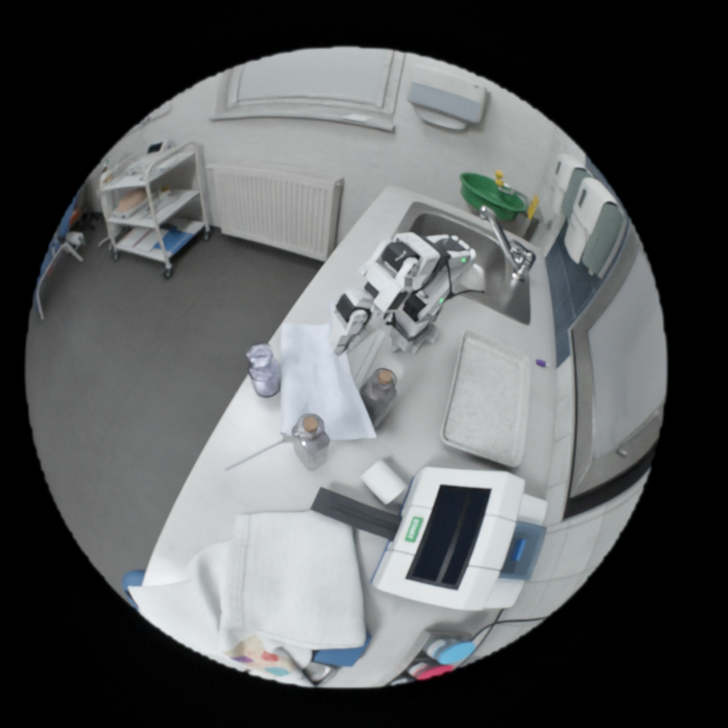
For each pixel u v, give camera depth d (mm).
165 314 1703
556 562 322
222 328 1689
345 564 387
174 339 1620
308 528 413
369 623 355
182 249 2023
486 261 956
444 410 560
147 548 1026
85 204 2243
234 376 1548
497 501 330
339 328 408
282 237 1812
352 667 294
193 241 2076
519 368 628
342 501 421
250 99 1188
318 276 700
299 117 1204
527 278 804
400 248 351
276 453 490
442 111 872
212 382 1516
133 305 1719
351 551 402
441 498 377
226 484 453
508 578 316
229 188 1595
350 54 766
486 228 924
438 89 764
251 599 329
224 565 374
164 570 352
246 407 524
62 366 1410
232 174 1498
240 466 471
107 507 1072
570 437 482
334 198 1488
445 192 1324
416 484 427
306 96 1126
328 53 770
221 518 423
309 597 342
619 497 252
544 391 606
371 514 415
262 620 318
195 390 1482
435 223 945
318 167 1457
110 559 900
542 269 857
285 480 469
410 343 560
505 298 739
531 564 325
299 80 1026
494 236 900
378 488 443
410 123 1074
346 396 512
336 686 242
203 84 913
